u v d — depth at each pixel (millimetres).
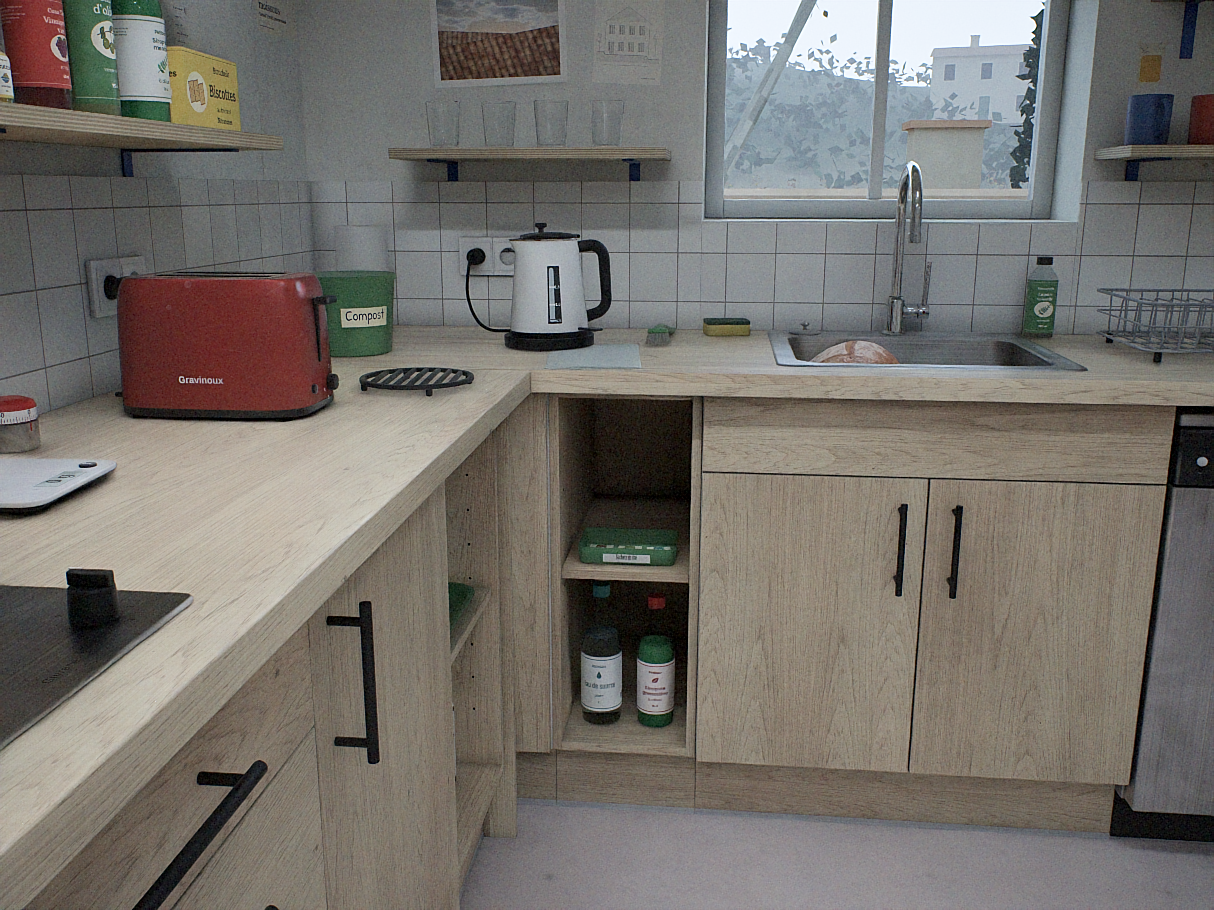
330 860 1077
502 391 1697
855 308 2415
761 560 1978
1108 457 1868
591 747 2126
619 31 2341
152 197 1801
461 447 1406
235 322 1438
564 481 2073
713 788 2167
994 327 2392
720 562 1988
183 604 809
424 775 1420
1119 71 2255
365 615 1040
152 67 1472
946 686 1996
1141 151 2081
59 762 594
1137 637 1936
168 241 1856
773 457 1931
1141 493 1876
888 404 1888
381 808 1238
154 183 1806
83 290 1614
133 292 1450
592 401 2487
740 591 1996
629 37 2342
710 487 1957
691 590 2027
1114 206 2307
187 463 1247
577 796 2205
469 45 2381
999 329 2392
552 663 2093
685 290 2446
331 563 944
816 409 1903
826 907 1899
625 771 2180
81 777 580
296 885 990
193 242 1943
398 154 2235
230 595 840
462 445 1411
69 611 763
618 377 1887
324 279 1999
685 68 2346
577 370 1897
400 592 1291
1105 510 1890
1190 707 1943
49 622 772
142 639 751
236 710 856
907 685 2004
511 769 2065
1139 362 1989
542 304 2114
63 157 1573
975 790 2107
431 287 2508
